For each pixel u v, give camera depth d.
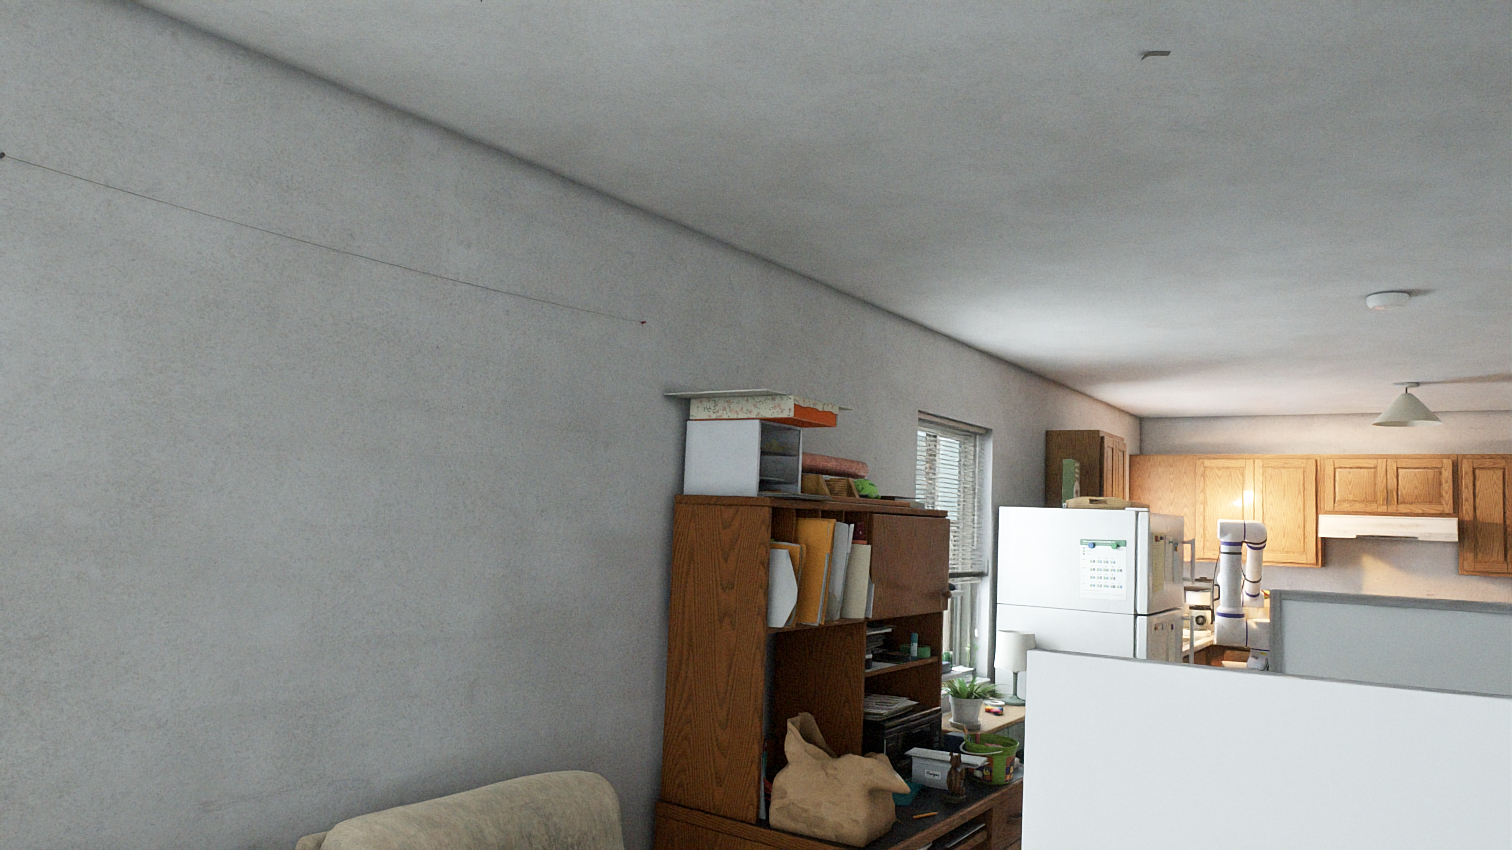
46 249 1.632
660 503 2.921
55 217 1.644
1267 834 0.727
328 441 2.057
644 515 2.862
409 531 2.215
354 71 2.015
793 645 3.321
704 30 1.791
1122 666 0.800
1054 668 0.831
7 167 1.585
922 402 4.373
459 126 2.295
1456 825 0.661
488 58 1.937
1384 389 5.553
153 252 1.775
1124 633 4.598
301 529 2.004
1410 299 3.484
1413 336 4.101
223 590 1.870
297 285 2.006
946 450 4.662
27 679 1.596
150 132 1.772
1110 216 2.741
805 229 3.005
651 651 2.876
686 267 3.040
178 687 1.796
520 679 2.470
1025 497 5.407
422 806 1.964
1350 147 2.166
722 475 2.909
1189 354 4.767
